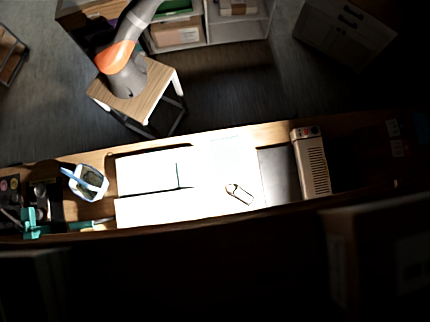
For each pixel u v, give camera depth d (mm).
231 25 2394
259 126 1419
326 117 1424
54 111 2401
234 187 1372
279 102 2380
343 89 2397
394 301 325
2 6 2685
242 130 1417
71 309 429
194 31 2190
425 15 2570
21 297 354
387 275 332
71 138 2354
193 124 2356
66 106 2406
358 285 332
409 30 2522
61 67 2477
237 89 2403
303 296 480
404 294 326
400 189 509
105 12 1657
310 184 1271
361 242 341
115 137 2348
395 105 2371
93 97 1558
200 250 498
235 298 482
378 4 1688
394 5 1692
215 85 2411
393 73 2427
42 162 1404
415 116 1419
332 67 2434
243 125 1547
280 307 477
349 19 1863
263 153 1353
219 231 503
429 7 2598
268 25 2180
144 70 1551
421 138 1397
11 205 1363
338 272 403
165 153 1360
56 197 1360
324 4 1877
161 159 1356
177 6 1938
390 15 1672
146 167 1350
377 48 1944
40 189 1341
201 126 2353
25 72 2485
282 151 1354
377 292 329
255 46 2472
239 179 1378
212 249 498
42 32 2564
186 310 479
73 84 2441
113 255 497
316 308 475
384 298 327
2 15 2654
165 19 1930
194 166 1348
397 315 321
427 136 1399
